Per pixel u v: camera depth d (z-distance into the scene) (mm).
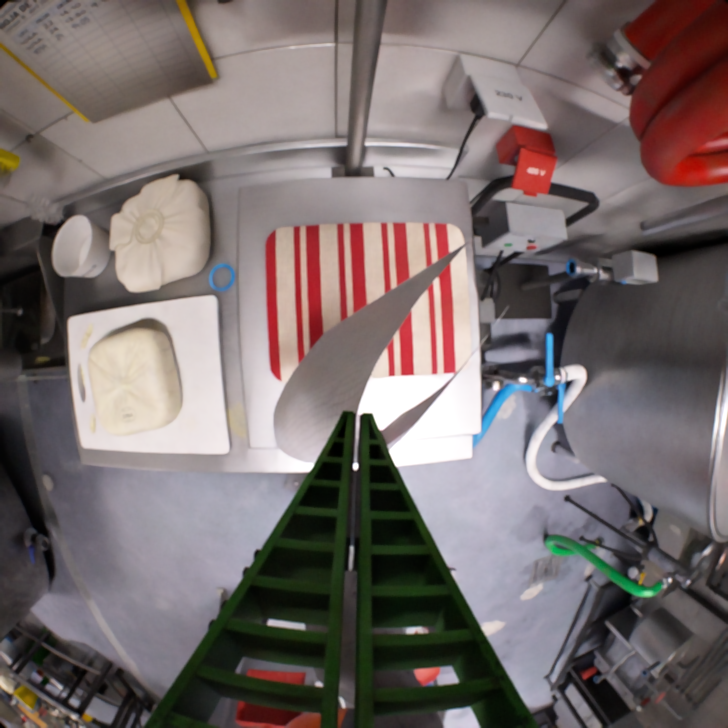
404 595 52
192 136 437
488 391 1566
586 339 1179
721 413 515
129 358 499
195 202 506
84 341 547
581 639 1606
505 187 609
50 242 514
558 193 600
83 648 1520
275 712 811
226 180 575
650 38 117
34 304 584
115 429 504
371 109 438
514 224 708
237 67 297
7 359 511
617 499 1711
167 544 1506
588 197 601
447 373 544
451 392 550
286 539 64
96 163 410
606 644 1524
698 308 637
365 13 175
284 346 521
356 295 523
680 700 675
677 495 701
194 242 501
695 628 993
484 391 1564
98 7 100
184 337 576
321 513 73
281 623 591
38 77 141
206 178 563
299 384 252
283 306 516
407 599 53
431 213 524
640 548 1137
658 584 829
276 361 522
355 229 514
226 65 287
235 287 596
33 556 1156
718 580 971
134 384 503
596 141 443
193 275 587
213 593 1550
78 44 134
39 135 253
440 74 342
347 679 371
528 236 733
